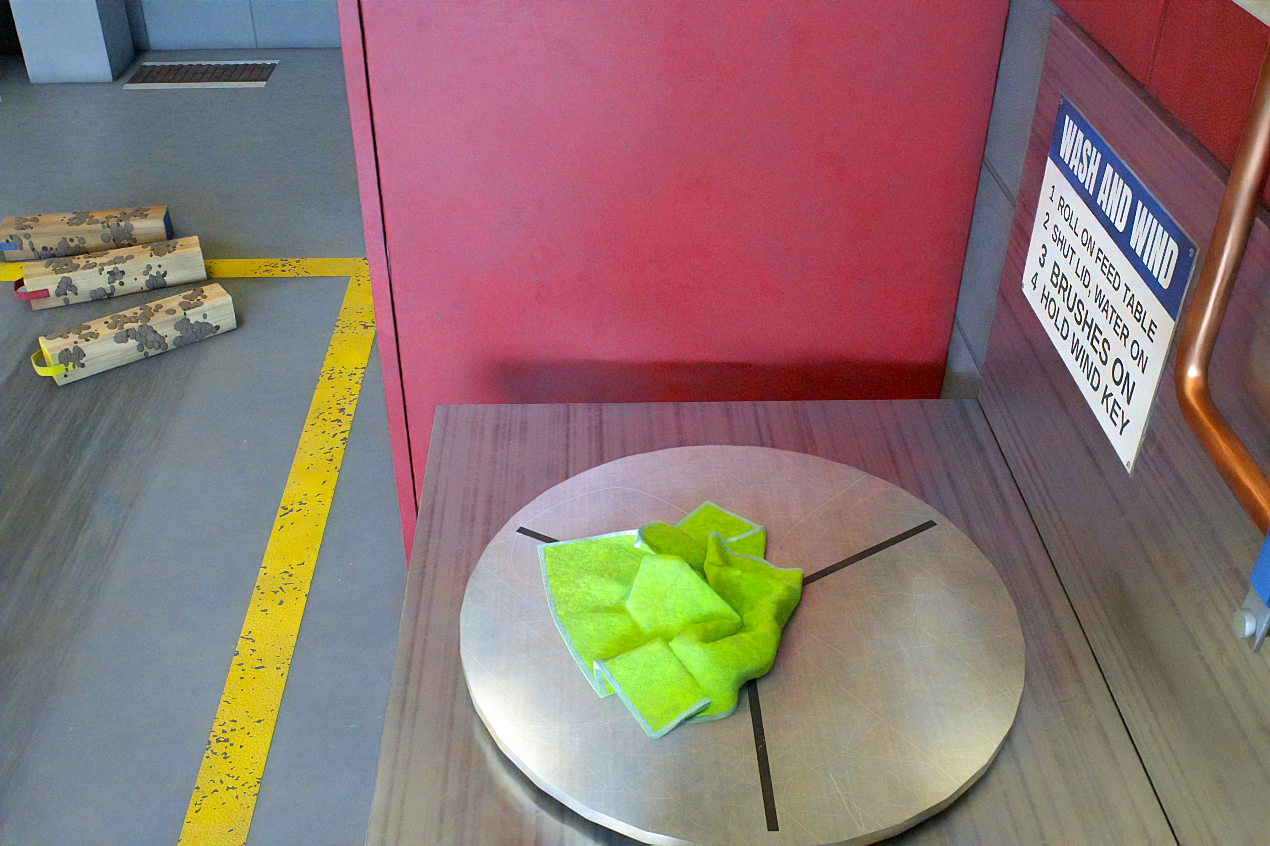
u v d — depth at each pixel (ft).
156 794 6.131
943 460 4.123
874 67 4.218
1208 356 2.627
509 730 3.056
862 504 3.794
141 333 9.296
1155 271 2.985
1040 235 3.758
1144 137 3.043
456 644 3.410
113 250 10.236
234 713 6.566
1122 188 3.165
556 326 4.769
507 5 4.051
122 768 6.258
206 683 6.743
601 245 4.575
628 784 2.927
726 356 4.877
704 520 3.711
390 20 4.064
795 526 3.706
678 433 4.231
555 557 3.569
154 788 6.161
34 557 7.556
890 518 3.741
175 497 8.055
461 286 4.652
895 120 4.333
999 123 4.252
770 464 3.954
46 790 6.133
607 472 3.911
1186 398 2.636
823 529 3.696
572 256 4.597
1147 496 3.060
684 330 4.801
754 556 3.536
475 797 2.993
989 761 3.010
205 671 6.815
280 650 6.948
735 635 3.156
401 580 7.442
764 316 4.777
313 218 11.396
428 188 4.417
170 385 9.123
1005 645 3.311
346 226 11.268
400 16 4.057
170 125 13.209
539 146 4.341
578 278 4.651
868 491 3.847
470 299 4.686
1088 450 3.429
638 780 2.937
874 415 4.332
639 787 2.920
